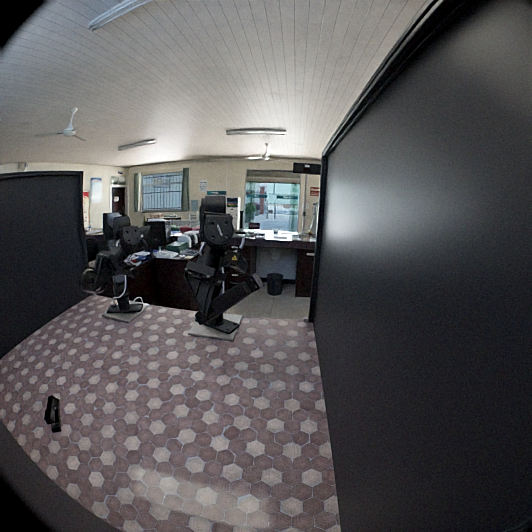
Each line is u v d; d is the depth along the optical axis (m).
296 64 1.632
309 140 4.654
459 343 0.120
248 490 0.279
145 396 0.470
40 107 0.978
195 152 5.924
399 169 0.226
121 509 0.138
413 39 0.112
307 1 0.726
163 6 0.571
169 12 0.659
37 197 0.519
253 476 0.314
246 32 1.096
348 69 1.621
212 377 0.602
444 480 0.079
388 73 0.190
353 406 0.316
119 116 2.331
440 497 0.070
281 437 0.424
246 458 0.358
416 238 0.195
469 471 0.063
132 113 2.371
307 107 2.775
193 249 2.740
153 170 7.124
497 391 0.074
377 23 0.846
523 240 0.073
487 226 0.102
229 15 0.853
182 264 2.289
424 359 0.160
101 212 5.968
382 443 0.191
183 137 4.205
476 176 0.107
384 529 0.099
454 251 0.137
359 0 0.640
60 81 0.812
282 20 0.956
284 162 7.053
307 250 3.119
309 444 0.406
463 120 0.107
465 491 0.054
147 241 2.620
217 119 3.284
